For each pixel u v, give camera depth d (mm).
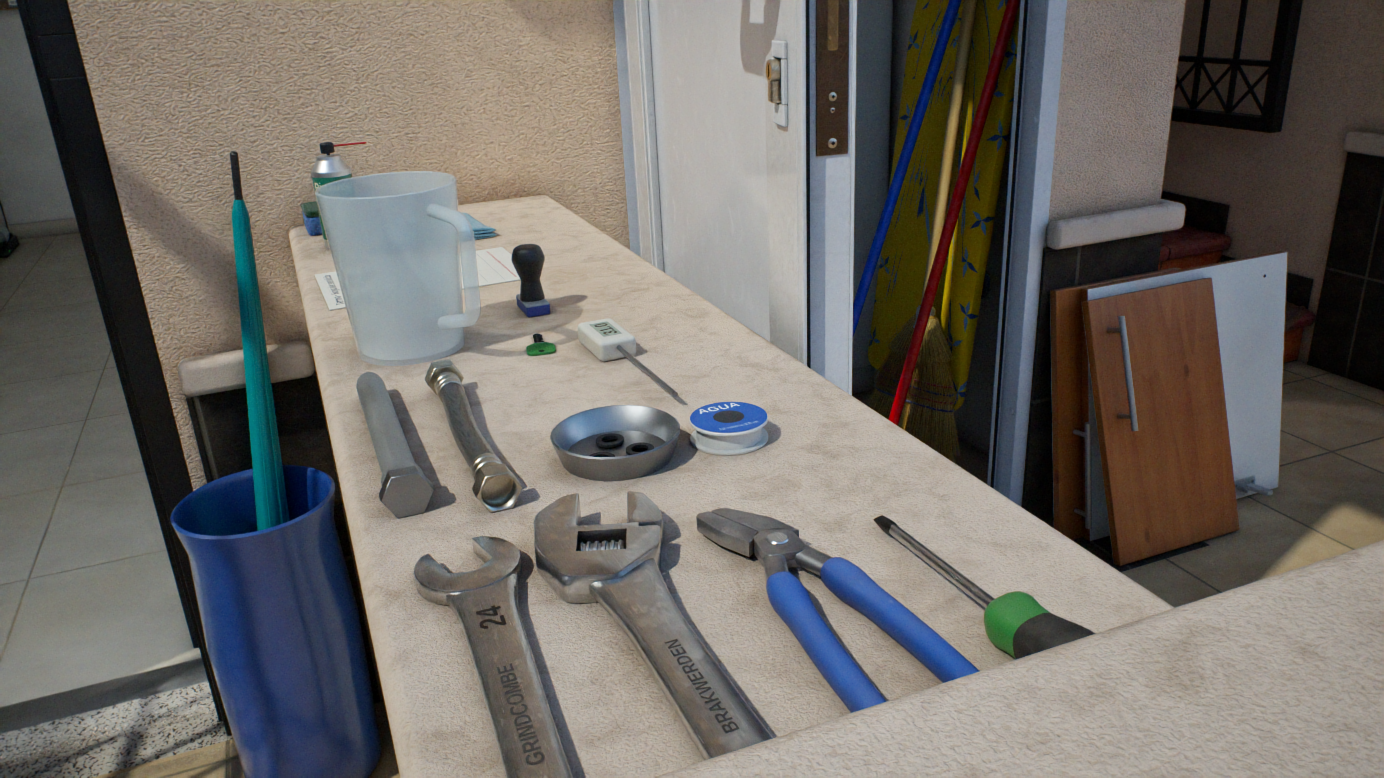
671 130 1300
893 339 2187
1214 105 2938
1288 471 2250
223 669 1368
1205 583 1872
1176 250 2899
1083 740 255
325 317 988
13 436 2782
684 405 746
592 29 1451
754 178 978
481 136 1444
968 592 492
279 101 1334
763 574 534
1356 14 2516
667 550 561
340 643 1407
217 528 1425
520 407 757
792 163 821
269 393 1389
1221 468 2003
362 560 572
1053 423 1968
